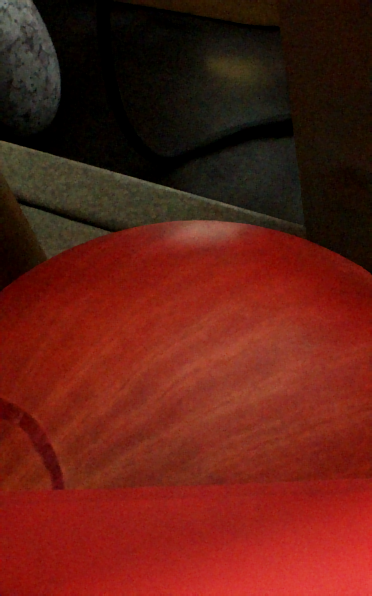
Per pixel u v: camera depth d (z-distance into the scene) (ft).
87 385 0.336
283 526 0.206
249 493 0.226
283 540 0.200
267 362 0.340
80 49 1.765
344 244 0.941
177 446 0.324
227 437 0.326
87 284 0.370
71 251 0.409
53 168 1.156
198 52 1.721
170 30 1.753
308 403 0.336
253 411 0.330
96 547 0.200
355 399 0.343
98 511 0.217
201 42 1.730
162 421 0.327
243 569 0.188
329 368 0.346
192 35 1.740
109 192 1.129
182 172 1.612
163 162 1.603
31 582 0.186
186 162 1.620
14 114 1.558
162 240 0.389
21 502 0.224
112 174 1.141
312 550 0.195
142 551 0.197
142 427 0.326
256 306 0.354
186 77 1.699
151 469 0.321
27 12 1.478
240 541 0.200
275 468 0.324
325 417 0.336
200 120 1.654
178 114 1.666
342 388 0.343
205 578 0.185
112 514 0.215
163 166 1.623
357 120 0.776
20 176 1.159
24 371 0.347
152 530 0.207
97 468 0.321
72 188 1.139
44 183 1.149
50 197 1.138
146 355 0.339
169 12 1.773
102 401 0.332
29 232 0.795
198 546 0.198
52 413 0.332
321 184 0.872
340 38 0.705
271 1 1.641
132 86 1.709
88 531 0.207
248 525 0.207
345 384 0.345
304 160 0.852
